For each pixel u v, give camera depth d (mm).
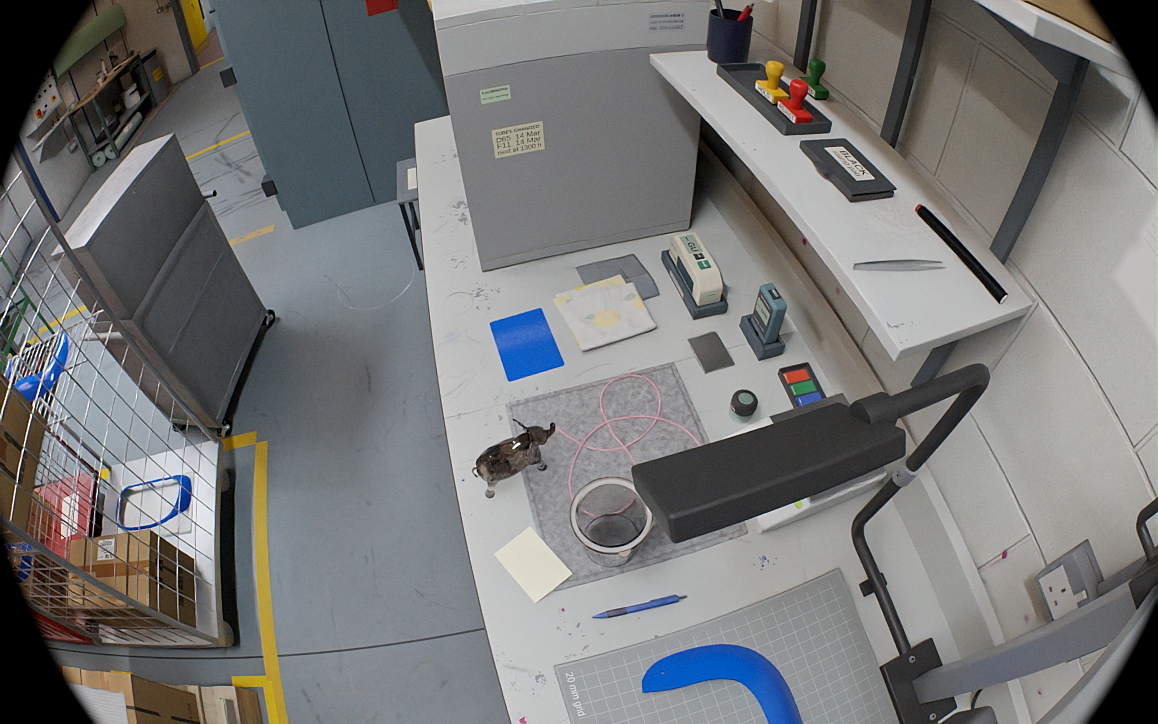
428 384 2100
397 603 1588
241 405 2051
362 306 2362
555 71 852
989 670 441
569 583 772
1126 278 347
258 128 2207
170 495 1600
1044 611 501
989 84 463
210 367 1837
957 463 700
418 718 1358
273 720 1291
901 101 598
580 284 1134
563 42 811
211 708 1183
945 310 467
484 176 981
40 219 3230
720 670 643
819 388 954
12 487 690
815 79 712
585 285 1127
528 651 713
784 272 1045
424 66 2291
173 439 1942
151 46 4567
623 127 977
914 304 472
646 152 1035
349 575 1638
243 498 1792
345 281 2466
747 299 1101
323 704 1355
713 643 694
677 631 709
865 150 639
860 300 484
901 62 566
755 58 816
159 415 2017
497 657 707
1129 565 342
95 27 3340
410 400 2057
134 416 2012
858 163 590
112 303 1301
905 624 693
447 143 1502
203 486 1635
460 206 1309
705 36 856
